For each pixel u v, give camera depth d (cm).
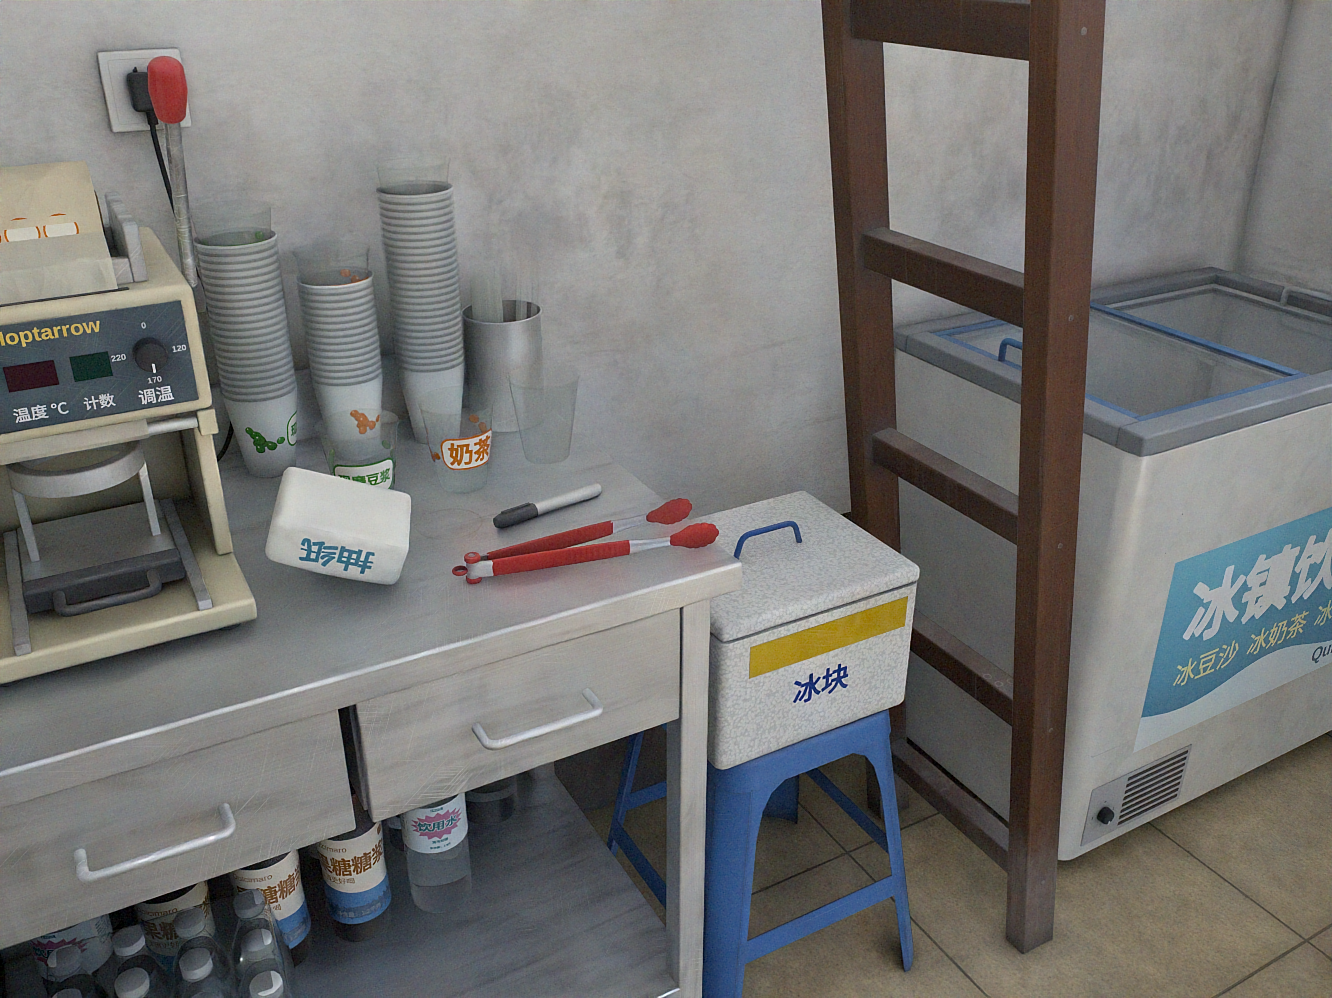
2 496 117.6
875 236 148.4
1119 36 194.6
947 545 190.8
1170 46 201.3
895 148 180.7
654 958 153.7
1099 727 173.0
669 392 177.6
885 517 172.9
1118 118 201.8
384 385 153.1
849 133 143.3
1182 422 155.5
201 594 107.1
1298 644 193.9
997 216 196.7
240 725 100.3
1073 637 170.0
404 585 117.5
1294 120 216.8
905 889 169.8
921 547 196.9
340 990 149.0
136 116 127.0
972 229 195.1
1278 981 170.4
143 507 121.0
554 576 119.1
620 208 161.6
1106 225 210.7
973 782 198.1
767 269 177.7
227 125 133.0
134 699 100.2
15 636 100.8
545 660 115.5
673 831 139.6
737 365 182.0
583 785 200.6
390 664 105.4
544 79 149.2
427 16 139.1
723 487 190.2
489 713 114.6
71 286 96.4
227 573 112.6
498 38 144.3
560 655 116.2
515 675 114.4
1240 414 159.6
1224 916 181.8
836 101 142.8
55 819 96.5
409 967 152.3
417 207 134.3
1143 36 197.2
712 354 178.8
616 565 121.2
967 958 174.7
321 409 142.1
